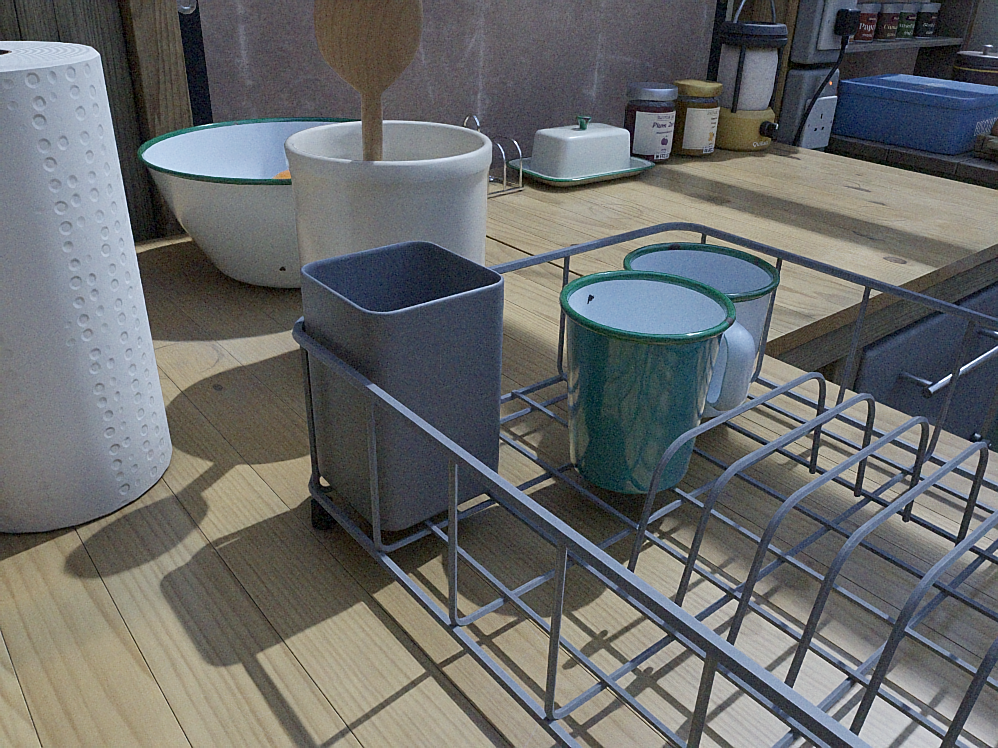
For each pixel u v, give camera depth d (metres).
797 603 0.382
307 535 0.417
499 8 1.107
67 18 0.774
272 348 0.610
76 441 0.400
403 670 0.341
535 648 0.354
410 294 0.429
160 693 0.326
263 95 0.948
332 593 0.380
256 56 0.925
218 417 0.519
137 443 0.431
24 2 0.747
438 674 0.339
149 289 0.707
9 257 0.350
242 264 0.687
